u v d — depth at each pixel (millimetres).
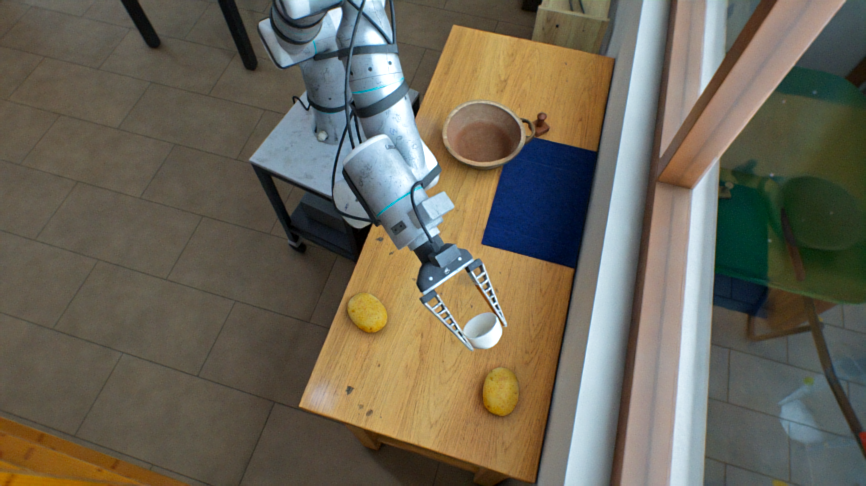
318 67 1364
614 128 1237
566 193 1335
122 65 2594
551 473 912
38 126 2413
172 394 1841
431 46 2649
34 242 2128
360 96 974
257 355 1905
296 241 2019
